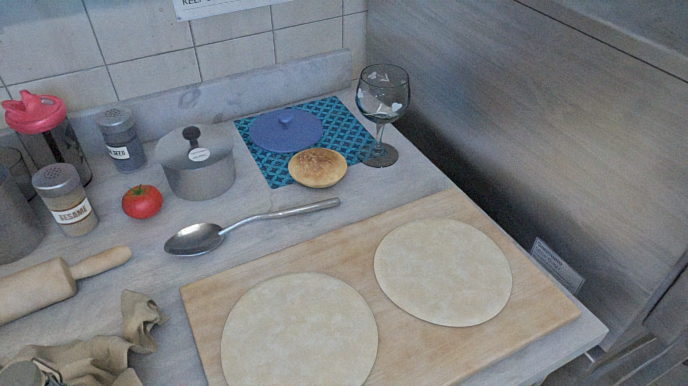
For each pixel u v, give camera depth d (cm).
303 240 70.9
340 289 61.7
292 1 87.9
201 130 78.4
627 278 58.7
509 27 62.7
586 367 69.2
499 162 73.1
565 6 54.4
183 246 69.5
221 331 57.6
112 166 83.5
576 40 54.5
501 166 72.9
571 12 53.9
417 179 81.2
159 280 65.4
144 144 88.3
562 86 58.2
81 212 68.9
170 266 67.2
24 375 31.5
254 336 56.7
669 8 53.2
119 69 80.7
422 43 80.9
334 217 74.5
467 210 73.2
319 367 53.8
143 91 85.0
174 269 66.8
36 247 69.7
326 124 93.1
